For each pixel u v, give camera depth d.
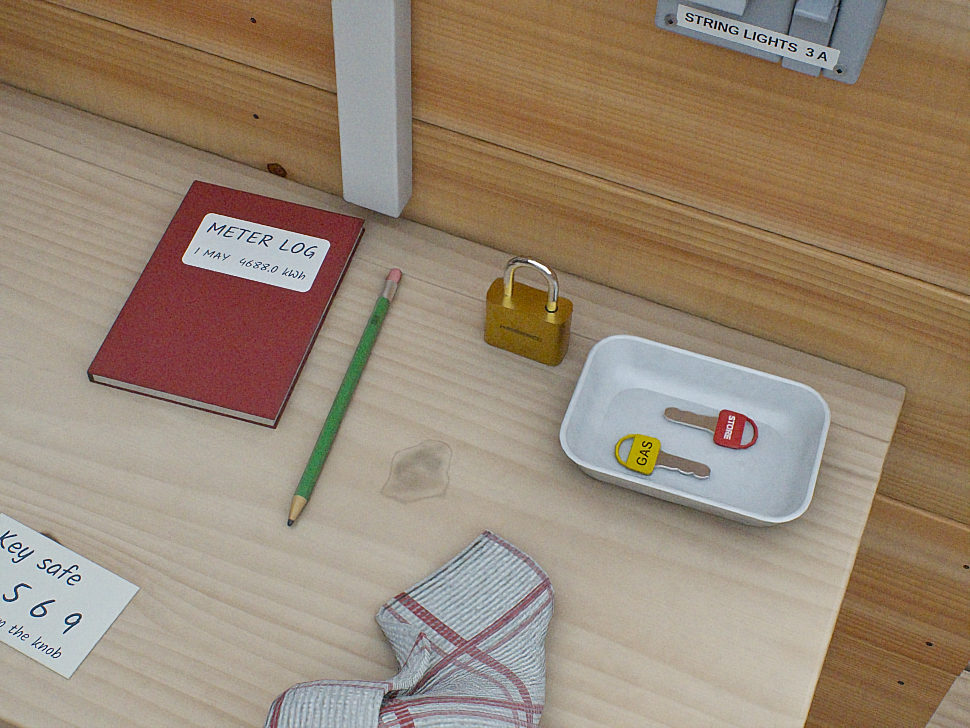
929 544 0.921
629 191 0.800
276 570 0.736
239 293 0.830
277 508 0.757
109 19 0.863
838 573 0.745
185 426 0.786
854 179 0.732
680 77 0.728
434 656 0.702
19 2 0.882
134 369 0.796
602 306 0.845
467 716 0.632
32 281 0.843
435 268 0.858
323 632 0.716
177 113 0.901
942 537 0.911
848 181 0.735
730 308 0.835
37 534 0.743
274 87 0.848
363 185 0.842
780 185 0.754
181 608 0.722
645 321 0.839
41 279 0.844
